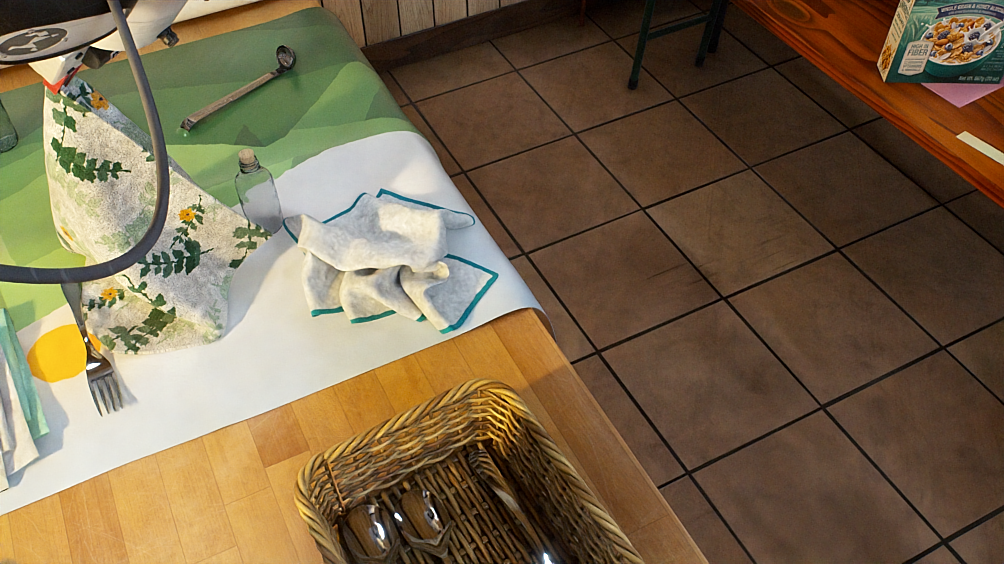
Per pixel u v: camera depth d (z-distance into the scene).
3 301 0.912
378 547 0.719
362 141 1.060
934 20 1.496
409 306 0.880
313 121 1.098
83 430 0.808
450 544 0.723
